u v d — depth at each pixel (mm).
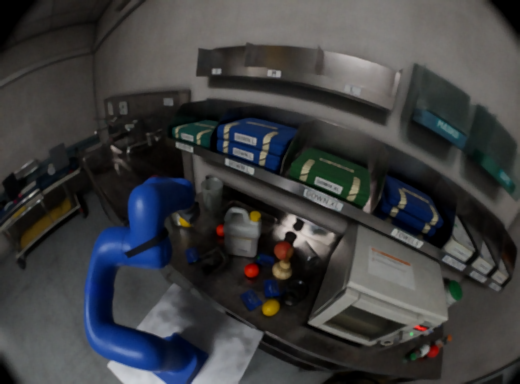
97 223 1664
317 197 448
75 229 1473
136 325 965
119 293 1127
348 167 491
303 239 829
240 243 650
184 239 731
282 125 590
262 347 918
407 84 344
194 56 642
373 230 487
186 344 327
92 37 873
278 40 465
